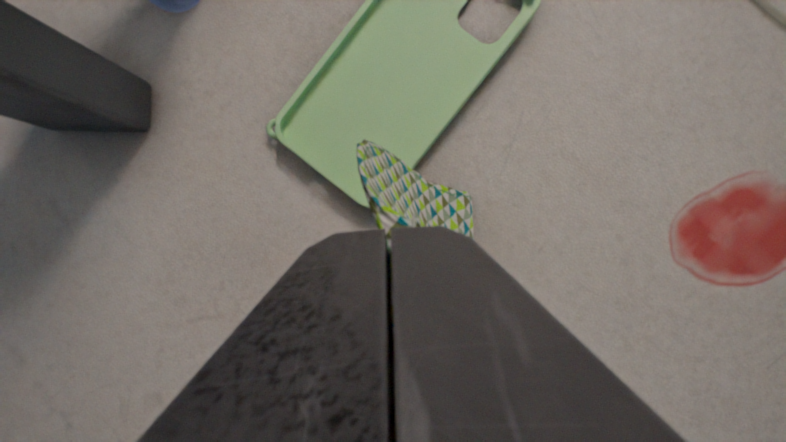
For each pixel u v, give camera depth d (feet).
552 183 0.846
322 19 0.887
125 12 0.916
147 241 0.896
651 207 0.832
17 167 0.920
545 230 0.844
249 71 0.894
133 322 0.892
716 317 0.818
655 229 0.830
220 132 0.893
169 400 0.881
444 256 0.271
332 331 0.223
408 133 0.848
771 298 0.813
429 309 0.232
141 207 0.899
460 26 0.868
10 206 0.918
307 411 0.185
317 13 0.888
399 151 0.848
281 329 0.227
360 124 0.855
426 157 0.864
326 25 0.886
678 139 0.833
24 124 0.922
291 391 0.194
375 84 0.855
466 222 0.788
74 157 0.912
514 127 0.854
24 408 0.901
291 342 0.219
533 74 0.855
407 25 0.855
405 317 0.228
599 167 0.841
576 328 0.834
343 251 0.283
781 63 0.826
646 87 0.840
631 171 0.837
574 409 0.178
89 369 0.895
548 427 0.172
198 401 0.194
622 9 0.848
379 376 0.197
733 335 0.815
